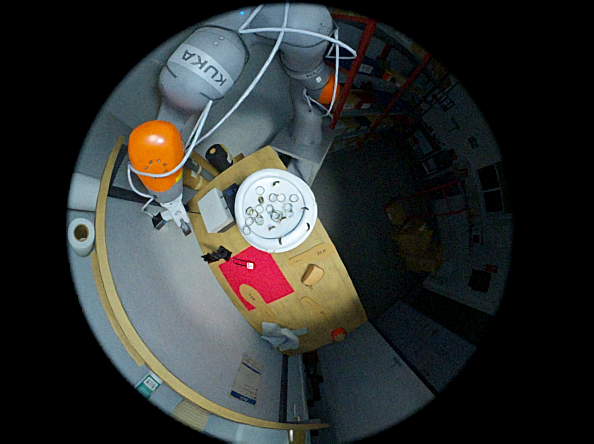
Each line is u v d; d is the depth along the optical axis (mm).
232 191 456
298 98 321
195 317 273
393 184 1436
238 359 271
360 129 935
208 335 262
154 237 267
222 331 335
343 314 511
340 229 1408
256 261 520
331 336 481
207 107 90
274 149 667
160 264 253
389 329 966
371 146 1462
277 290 514
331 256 524
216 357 207
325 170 1437
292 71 133
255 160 542
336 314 511
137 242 179
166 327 141
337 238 1404
